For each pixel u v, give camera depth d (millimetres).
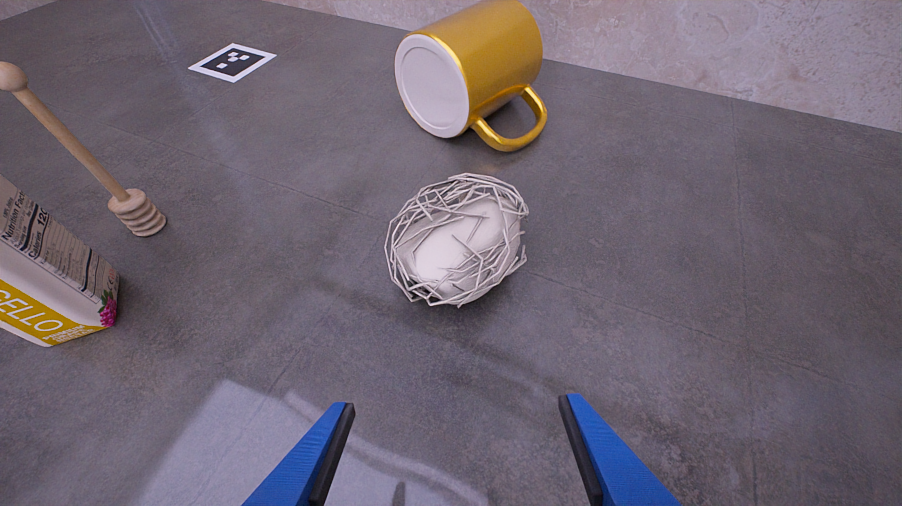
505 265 208
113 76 370
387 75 377
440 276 190
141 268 231
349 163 294
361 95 354
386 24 446
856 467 169
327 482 79
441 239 195
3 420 178
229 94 353
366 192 274
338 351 200
